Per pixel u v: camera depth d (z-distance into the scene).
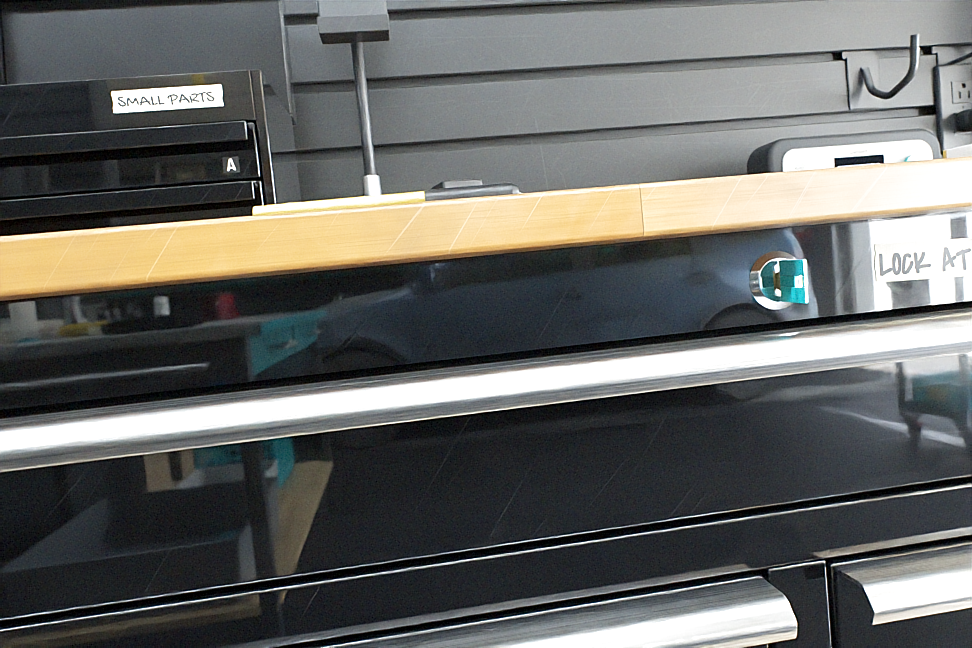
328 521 0.356
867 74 0.857
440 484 0.363
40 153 0.488
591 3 0.832
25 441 0.306
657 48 0.831
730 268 0.379
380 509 0.359
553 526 0.372
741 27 0.844
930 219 0.394
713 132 0.846
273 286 0.347
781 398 0.386
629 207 0.330
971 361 0.401
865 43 0.867
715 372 0.346
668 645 0.349
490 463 0.366
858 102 0.867
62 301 0.334
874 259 0.390
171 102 0.514
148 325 0.340
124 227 0.302
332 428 0.324
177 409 0.319
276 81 0.684
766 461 0.387
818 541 0.393
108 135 0.493
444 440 0.362
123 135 0.494
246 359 0.347
